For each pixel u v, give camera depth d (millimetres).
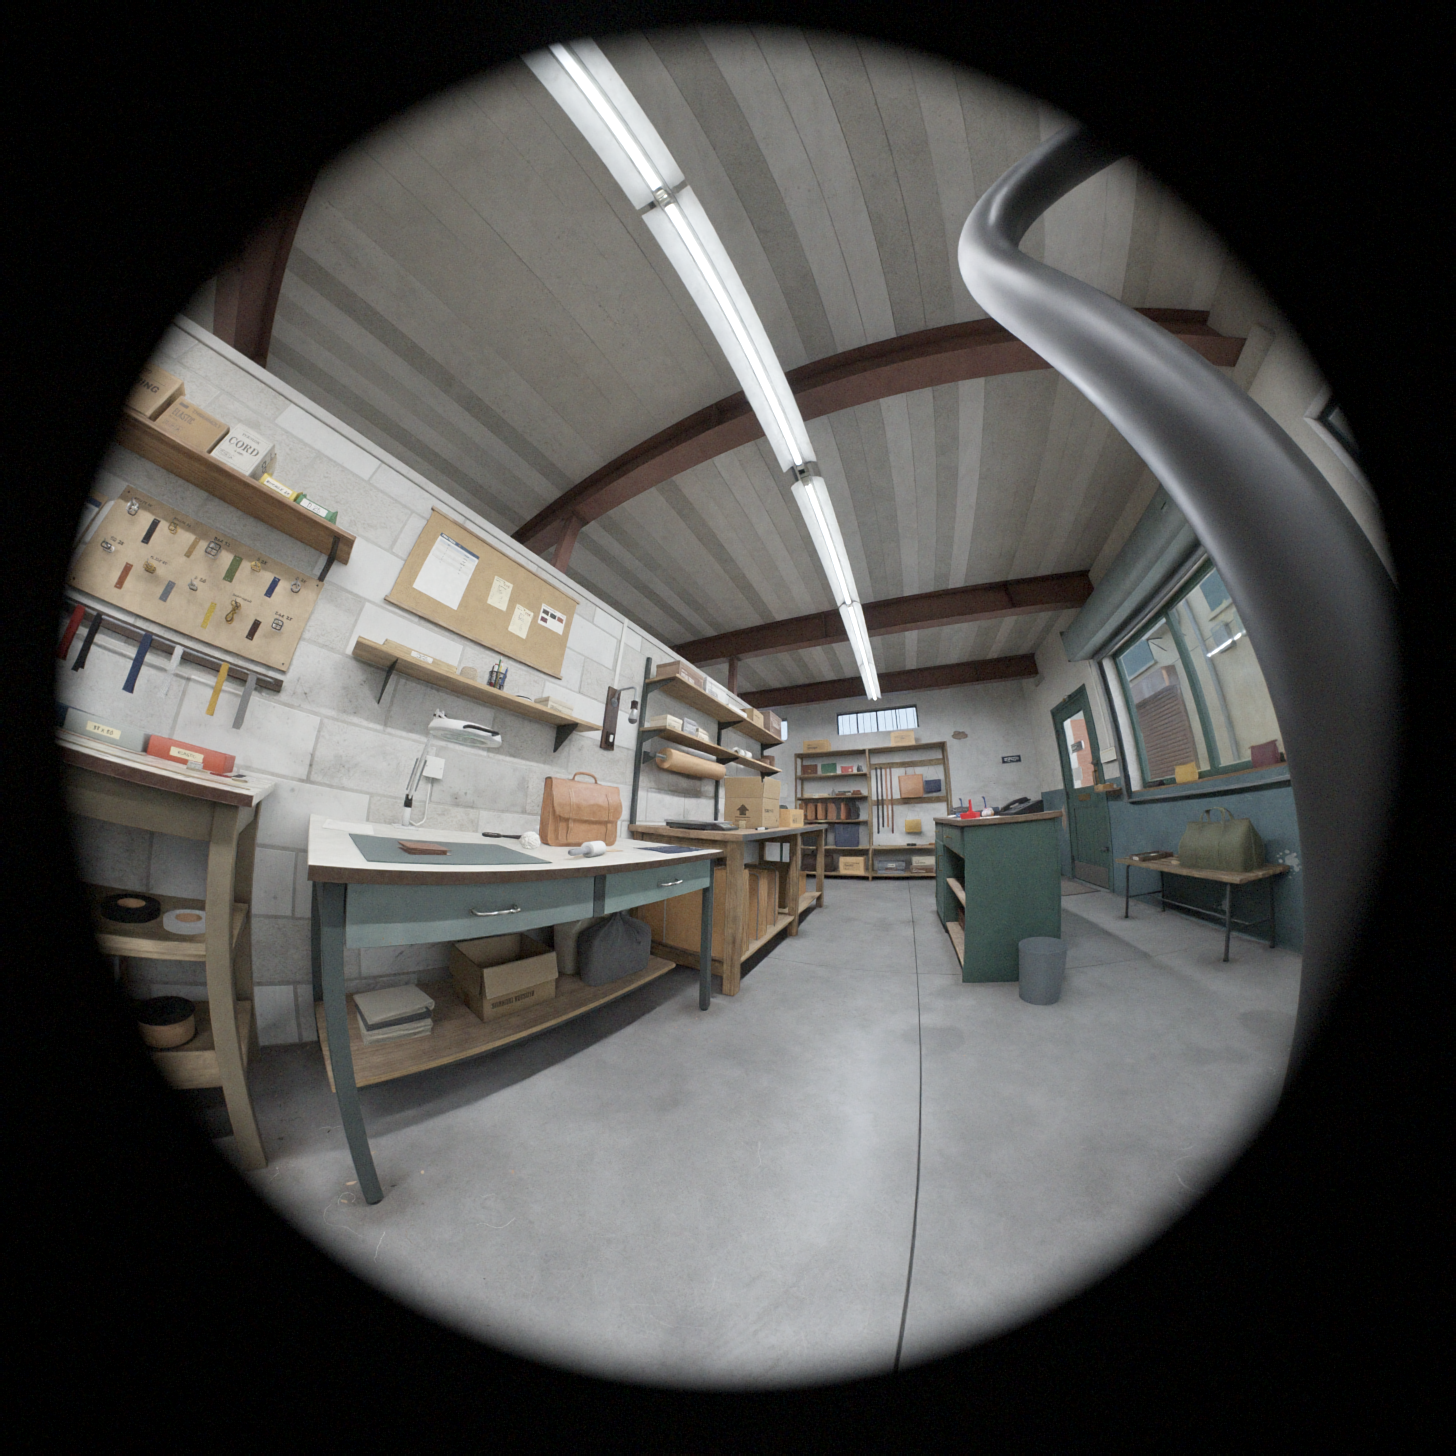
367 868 405
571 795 1269
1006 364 855
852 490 1996
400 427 1284
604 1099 677
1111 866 2078
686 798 2629
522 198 460
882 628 3079
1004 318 65
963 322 896
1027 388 1086
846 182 476
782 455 1441
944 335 978
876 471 1828
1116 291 466
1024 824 1448
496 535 1368
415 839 763
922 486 1873
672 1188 400
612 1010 1215
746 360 1019
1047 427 1242
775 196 560
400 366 955
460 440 1495
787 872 2730
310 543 646
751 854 3566
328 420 609
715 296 781
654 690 2271
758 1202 369
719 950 1634
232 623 450
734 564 2810
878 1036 1029
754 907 1986
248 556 472
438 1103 463
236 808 294
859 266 783
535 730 1540
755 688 5627
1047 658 3448
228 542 405
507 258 669
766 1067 899
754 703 5750
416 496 1006
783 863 3058
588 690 1879
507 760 1383
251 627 505
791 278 873
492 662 1360
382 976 710
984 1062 728
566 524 1875
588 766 1817
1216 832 850
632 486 1712
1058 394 1044
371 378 941
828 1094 737
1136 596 1486
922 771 4871
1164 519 1003
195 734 354
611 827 1415
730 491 2083
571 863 888
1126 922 1380
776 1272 198
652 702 2396
